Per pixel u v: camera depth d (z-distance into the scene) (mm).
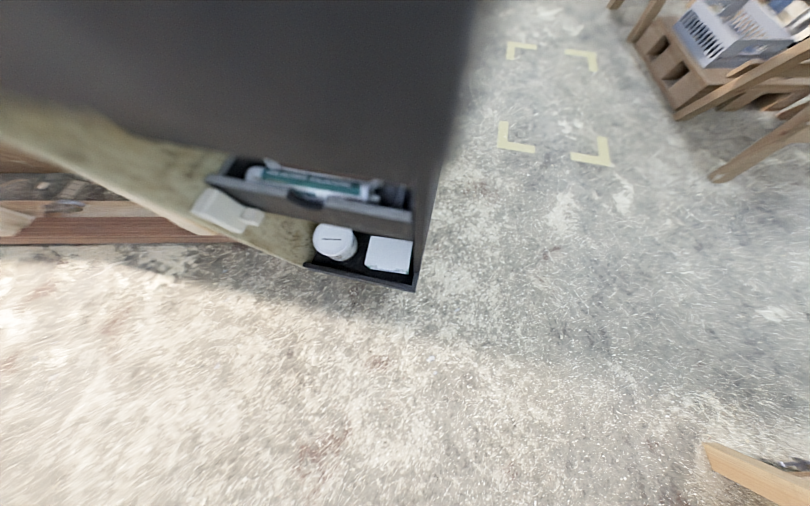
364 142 71
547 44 1353
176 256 849
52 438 646
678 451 643
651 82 1231
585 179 990
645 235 892
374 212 301
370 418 667
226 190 333
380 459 633
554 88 1208
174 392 689
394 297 798
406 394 690
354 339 746
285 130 74
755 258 859
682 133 1094
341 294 800
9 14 55
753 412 677
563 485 615
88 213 892
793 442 652
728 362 728
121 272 825
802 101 1182
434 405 680
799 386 704
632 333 758
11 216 794
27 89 83
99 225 827
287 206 342
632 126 1109
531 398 688
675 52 1139
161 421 662
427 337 750
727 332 761
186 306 782
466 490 610
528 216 921
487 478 619
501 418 669
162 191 276
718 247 875
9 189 954
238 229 371
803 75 912
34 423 658
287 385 697
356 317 772
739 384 705
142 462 627
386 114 59
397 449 641
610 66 1280
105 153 224
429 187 207
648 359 730
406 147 69
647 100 1178
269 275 824
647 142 1071
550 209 933
